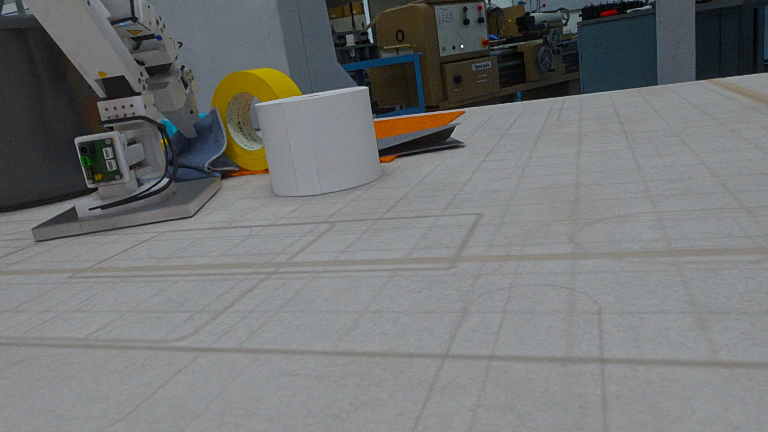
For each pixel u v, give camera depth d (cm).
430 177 61.2
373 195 56.8
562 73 470.6
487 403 20.8
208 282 38.5
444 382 22.6
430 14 377.3
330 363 25.4
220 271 40.4
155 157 67.3
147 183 66.1
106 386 26.4
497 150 71.1
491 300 29.3
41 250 54.8
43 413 24.8
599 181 49.2
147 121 65.4
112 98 65.0
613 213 40.1
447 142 79.6
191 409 23.4
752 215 35.7
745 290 26.3
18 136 77.0
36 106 77.1
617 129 73.0
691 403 19.2
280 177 62.2
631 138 65.8
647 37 290.7
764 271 27.9
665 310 25.6
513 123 92.9
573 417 19.4
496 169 60.2
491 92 417.4
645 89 112.7
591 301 27.5
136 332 32.0
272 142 61.4
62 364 29.4
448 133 80.1
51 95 78.0
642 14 288.9
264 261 41.2
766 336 22.4
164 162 68.7
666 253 31.8
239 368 26.2
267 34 169.1
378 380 23.5
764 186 41.0
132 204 60.6
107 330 32.9
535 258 34.0
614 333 24.3
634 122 76.4
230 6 170.1
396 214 48.5
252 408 22.8
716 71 316.8
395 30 395.5
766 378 19.9
